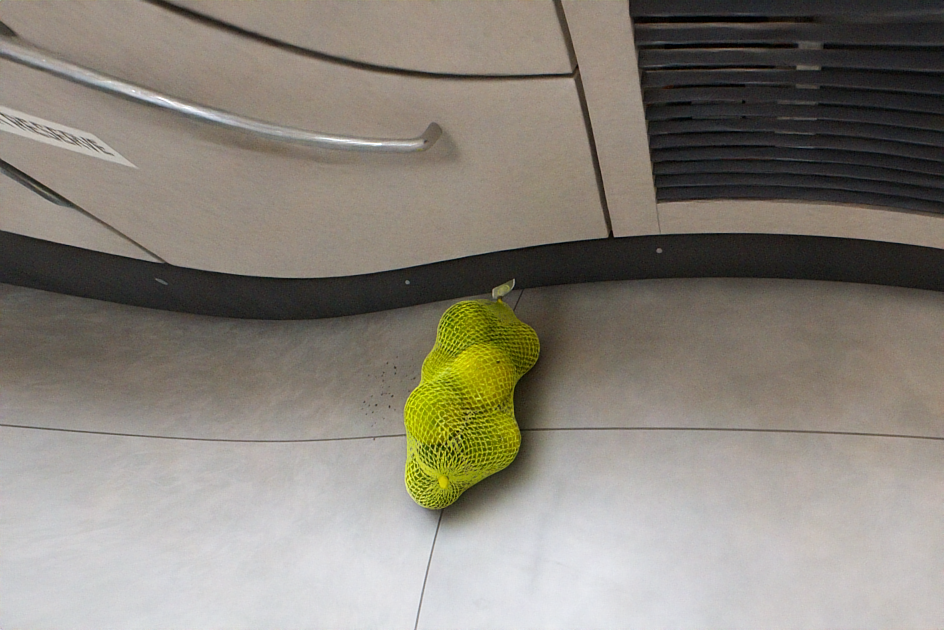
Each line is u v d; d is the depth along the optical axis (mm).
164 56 439
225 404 651
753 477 575
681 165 513
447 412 493
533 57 394
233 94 447
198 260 599
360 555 538
